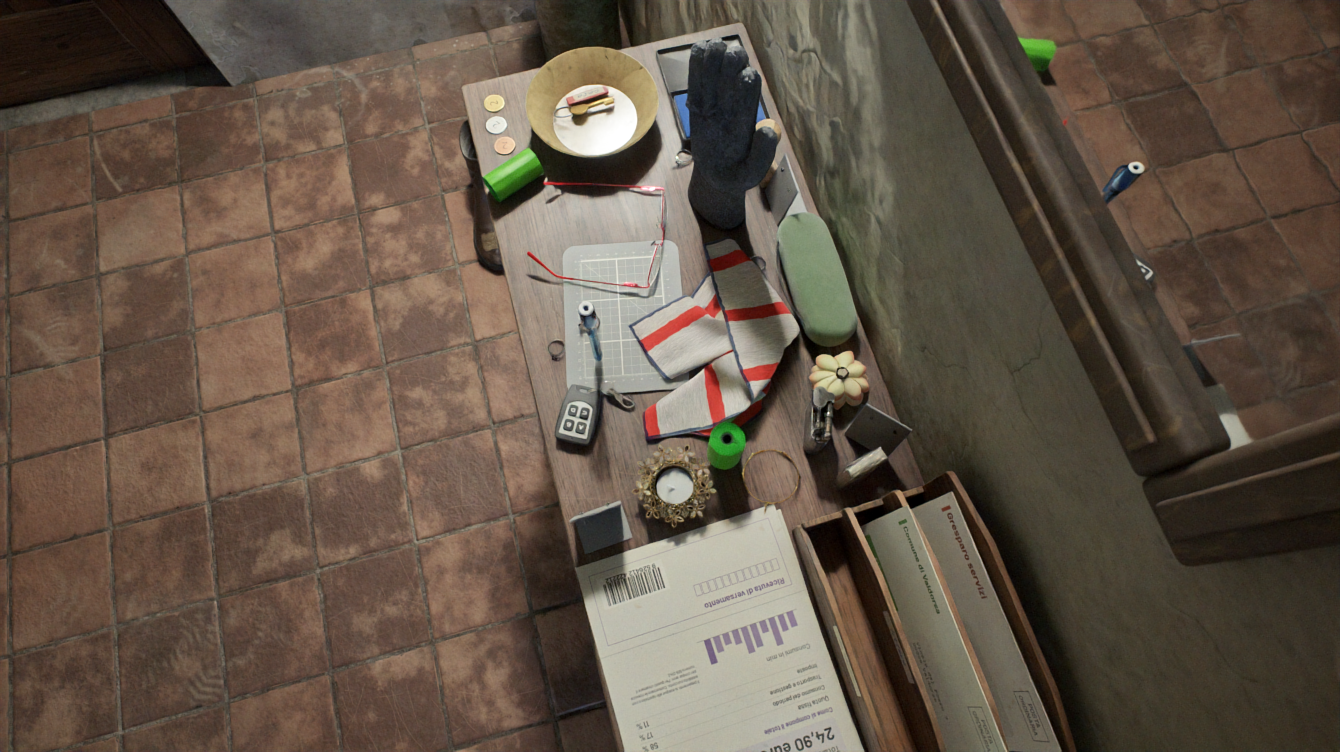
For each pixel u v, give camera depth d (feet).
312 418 5.387
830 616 2.311
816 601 2.453
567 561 5.072
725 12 3.453
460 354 5.539
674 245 2.864
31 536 5.125
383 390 5.455
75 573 5.047
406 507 5.191
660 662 2.394
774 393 2.688
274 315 5.639
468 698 4.804
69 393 5.447
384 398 5.436
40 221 5.890
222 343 5.567
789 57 2.798
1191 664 1.504
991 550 2.064
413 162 6.059
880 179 2.323
